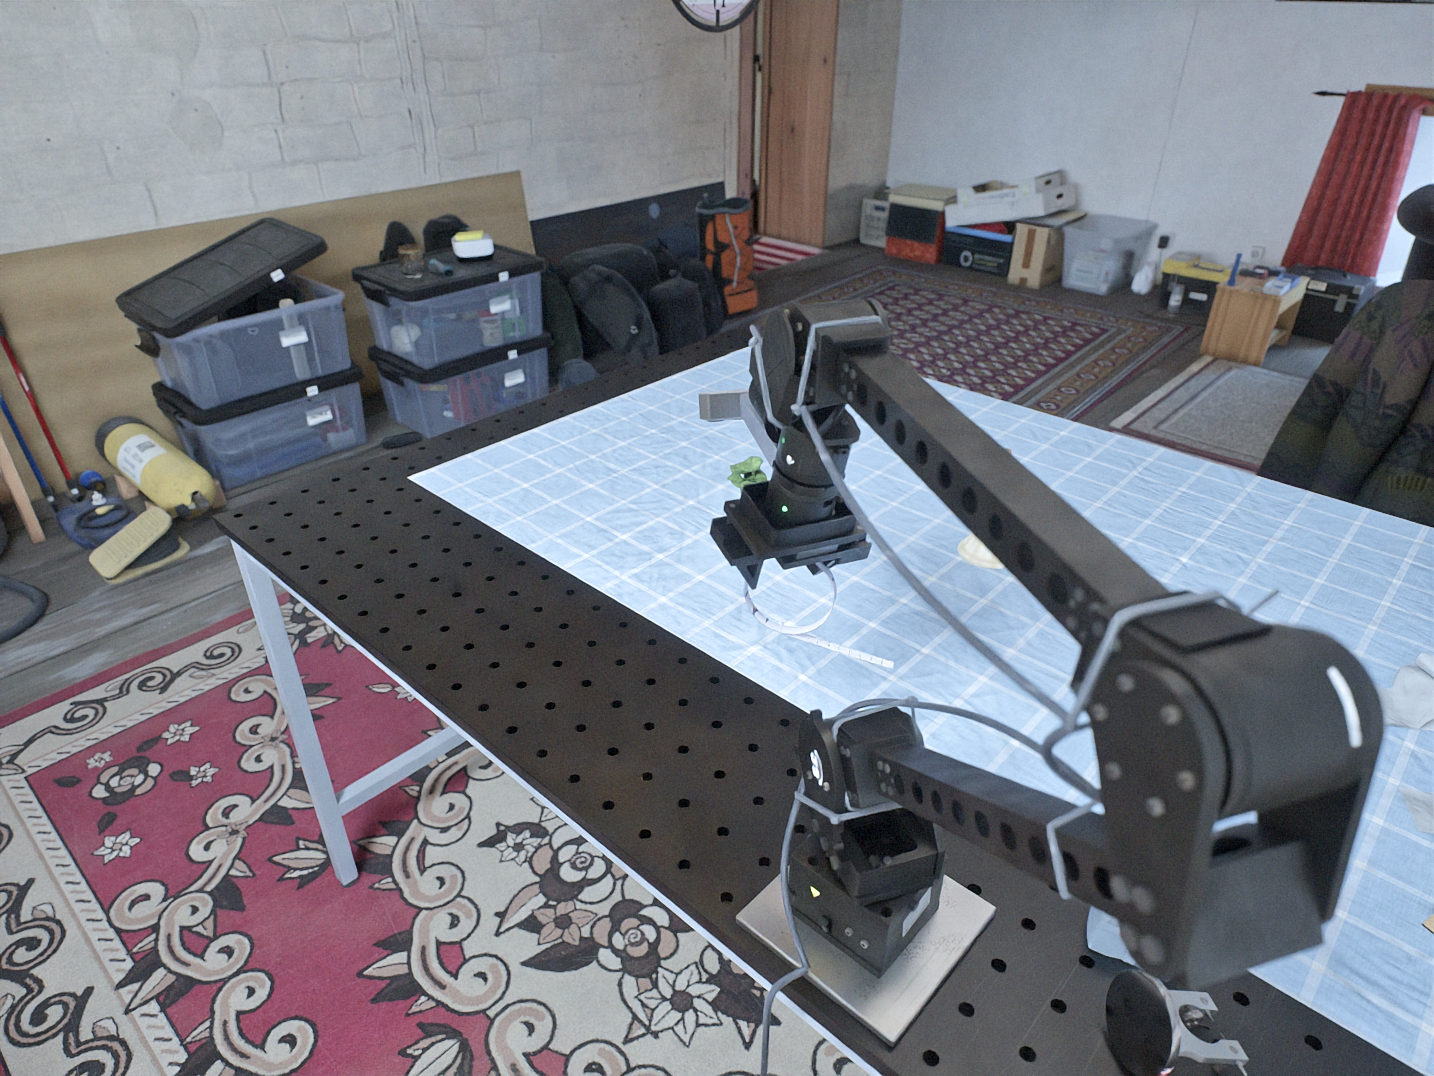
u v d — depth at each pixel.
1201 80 4.768
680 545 1.306
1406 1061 0.689
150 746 2.111
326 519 1.368
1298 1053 0.695
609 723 0.998
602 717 1.006
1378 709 0.345
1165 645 0.357
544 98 4.099
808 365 0.637
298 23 3.275
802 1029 1.551
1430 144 4.354
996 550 0.480
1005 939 0.777
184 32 3.036
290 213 3.463
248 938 1.695
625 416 1.684
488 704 1.024
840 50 5.412
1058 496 0.473
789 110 5.731
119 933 1.703
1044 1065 0.687
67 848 1.866
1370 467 2.156
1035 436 1.616
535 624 1.149
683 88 4.657
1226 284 4.158
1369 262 4.494
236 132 3.256
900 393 0.570
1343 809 0.363
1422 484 2.092
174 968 1.643
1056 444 1.589
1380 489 2.180
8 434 3.002
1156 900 0.362
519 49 3.927
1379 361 2.090
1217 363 4.201
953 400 1.751
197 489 2.869
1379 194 4.399
